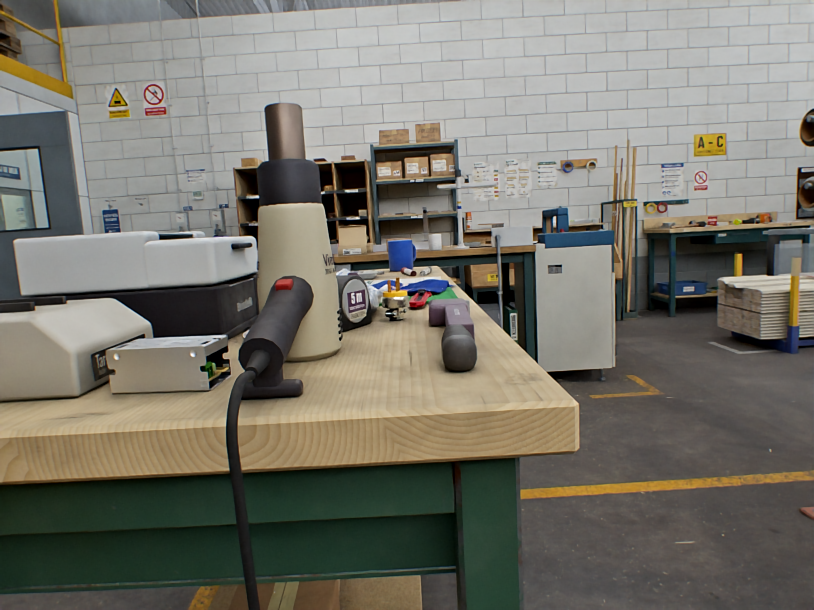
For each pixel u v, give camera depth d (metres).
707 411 2.824
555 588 1.523
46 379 0.444
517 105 5.813
